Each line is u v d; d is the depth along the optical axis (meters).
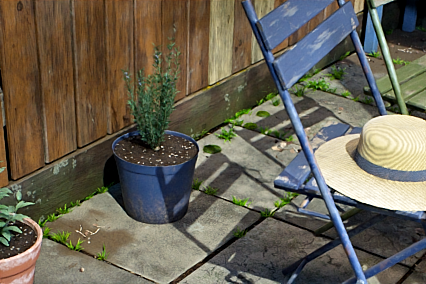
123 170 2.484
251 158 2.954
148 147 2.538
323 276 2.410
